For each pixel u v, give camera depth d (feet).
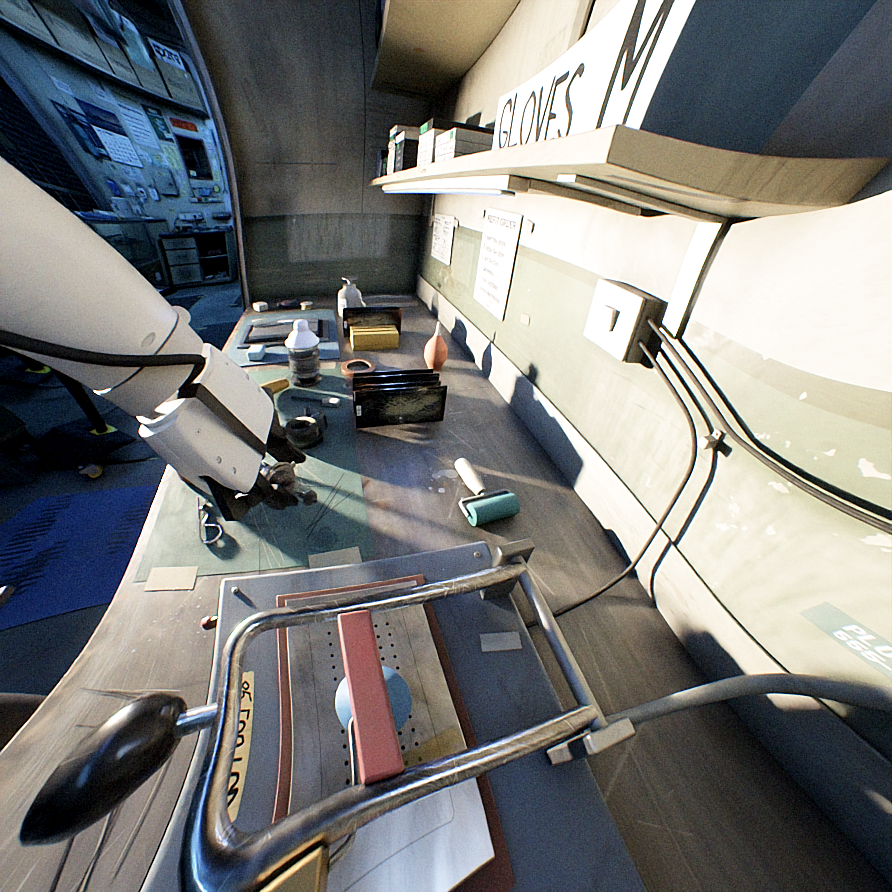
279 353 2.792
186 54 10.789
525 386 2.226
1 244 0.410
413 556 1.164
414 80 2.555
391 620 0.934
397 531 1.526
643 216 1.153
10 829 0.747
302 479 1.710
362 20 2.740
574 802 0.643
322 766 0.626
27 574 3.407
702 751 0.899
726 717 0.970
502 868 0.567
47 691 2.684
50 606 3.153
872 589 0.718
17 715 1.590
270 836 0.458
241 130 2.921
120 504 4.263
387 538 1.490
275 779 0.629
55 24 10.020
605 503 1.601
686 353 1.104
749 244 0.836
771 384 0.831
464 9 1.758
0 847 0.736
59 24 10.022
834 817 0.860
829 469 0.739
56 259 0.439
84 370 0.522
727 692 0.821
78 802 0.474
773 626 0.875
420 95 2.822
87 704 0.864
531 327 2.104
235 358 2.679
